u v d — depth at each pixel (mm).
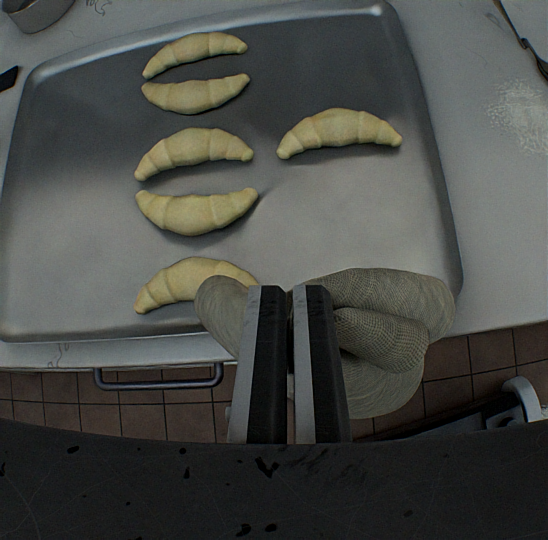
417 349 140
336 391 80
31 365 480
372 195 478
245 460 54
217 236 486
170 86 513
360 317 129
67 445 54
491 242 455
